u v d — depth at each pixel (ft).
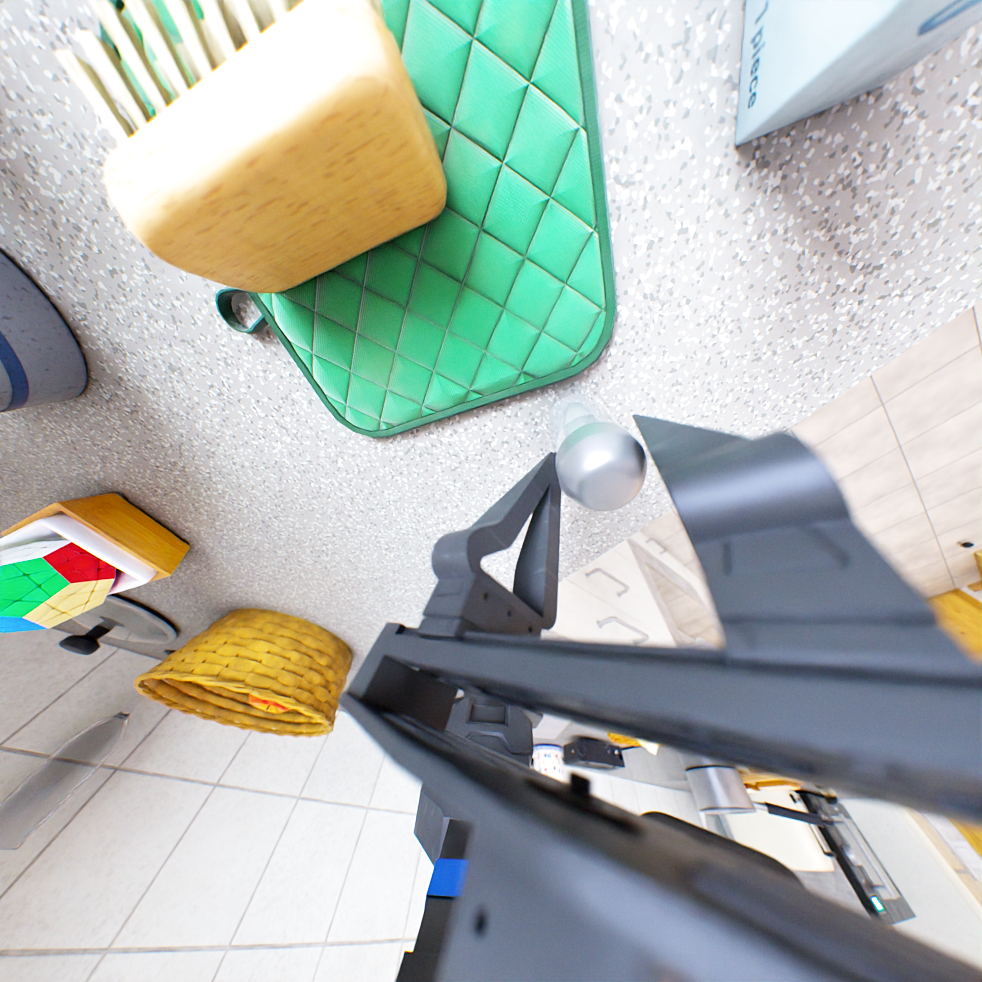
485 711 0.904
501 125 0.305
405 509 0.717
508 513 0.301
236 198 0.236
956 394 3.062
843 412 3.278
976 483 3.744
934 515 4.125
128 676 1.454
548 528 0.355
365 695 0.229
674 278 0.406
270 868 1.344
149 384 0.548
